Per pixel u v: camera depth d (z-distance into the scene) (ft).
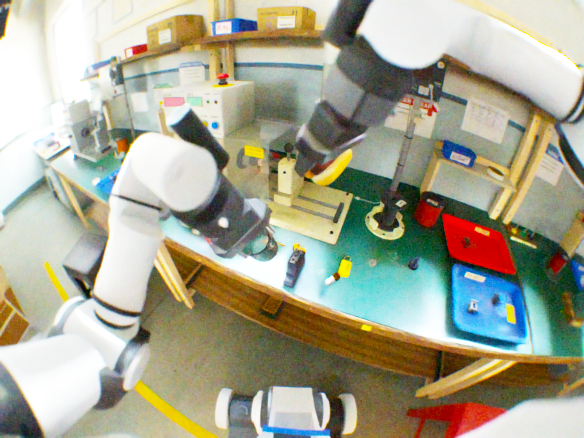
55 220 5.795
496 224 2.508
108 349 0.620
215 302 4.260
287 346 3.636
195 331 3.739
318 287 1.853
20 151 5.991
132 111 4.920
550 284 1.552
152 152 0.677
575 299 1.079
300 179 2.700
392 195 2.309
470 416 1.323
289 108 3.370
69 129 3.737
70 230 5.484
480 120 2.176
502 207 2.597
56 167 3.746
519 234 2.265
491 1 1.117
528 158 1.992
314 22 2.195
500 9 1.111
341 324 3.569
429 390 2.409
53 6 3.302
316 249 2.182
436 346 1.401
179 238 2.231
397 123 2.802
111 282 0.691
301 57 2.801
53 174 4.856
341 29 0.569
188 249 2.124
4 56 2.781
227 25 2.148
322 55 2.672
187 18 2.432
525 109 1.691
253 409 1.459
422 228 2.433
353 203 2.764
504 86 1.391
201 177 0.725
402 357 3.009
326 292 1.815
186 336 3.637
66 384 0.320
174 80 3.860
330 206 2.518
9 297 2.646
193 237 2.251
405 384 2.930
